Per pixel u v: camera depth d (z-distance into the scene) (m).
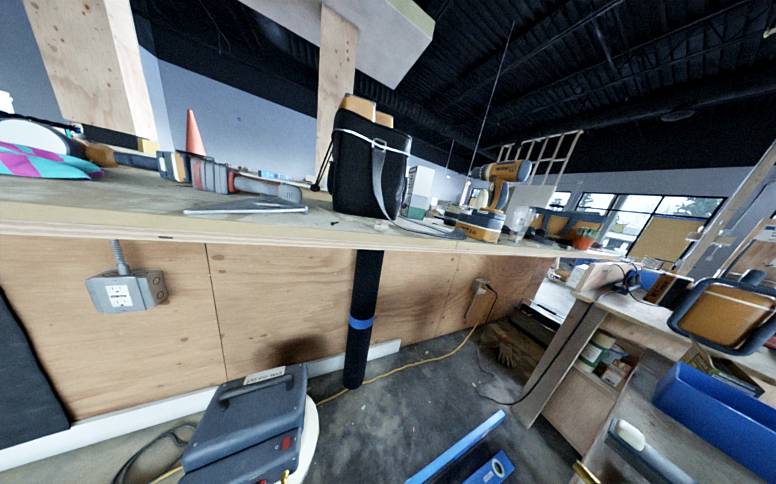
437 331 1.298
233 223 0.232
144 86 1.438
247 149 5.630
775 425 0.260
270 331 0.712
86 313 0.464
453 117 6.366
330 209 0.542
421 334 1.216
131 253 0.462
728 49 2.716
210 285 0.565
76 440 0.535
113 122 1.331
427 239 0.400
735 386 0.314
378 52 2.018
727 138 3.804
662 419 0.278
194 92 4.762
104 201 0.205
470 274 1.228
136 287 0.449
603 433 0.239
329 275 0.742
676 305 0.577
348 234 0.310
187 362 0.614
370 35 1.822
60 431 0.509
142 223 0.196
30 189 0.194
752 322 0.429
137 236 0.200
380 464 0.642
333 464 0.619
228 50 4.391
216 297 0.585
